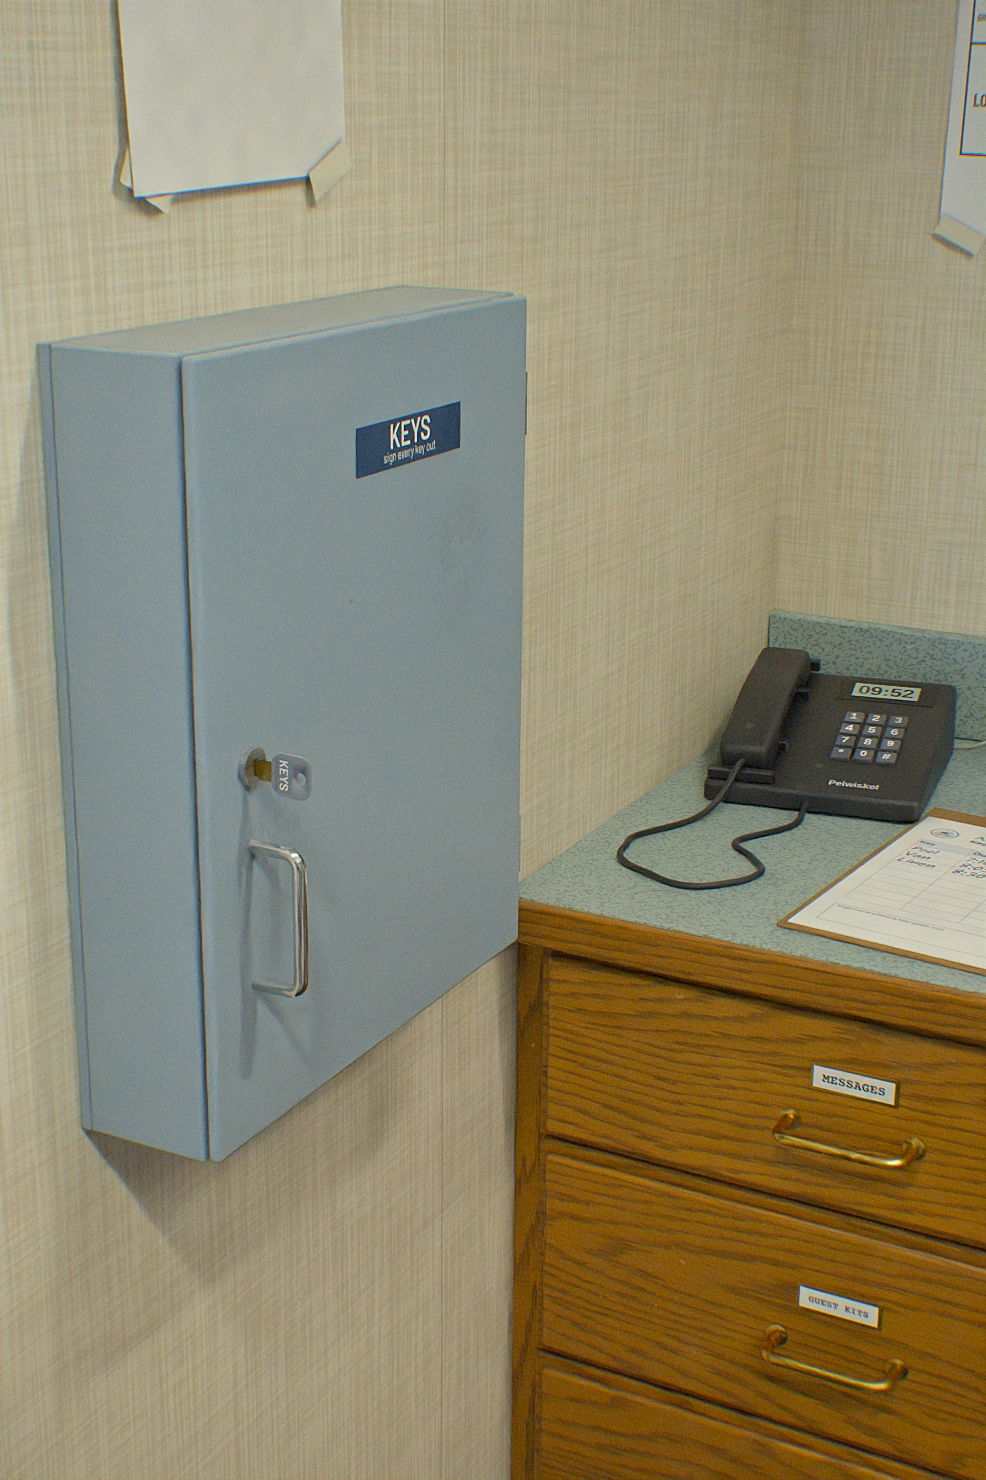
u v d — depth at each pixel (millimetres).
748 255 1887
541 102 1491
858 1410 1612
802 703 1922
